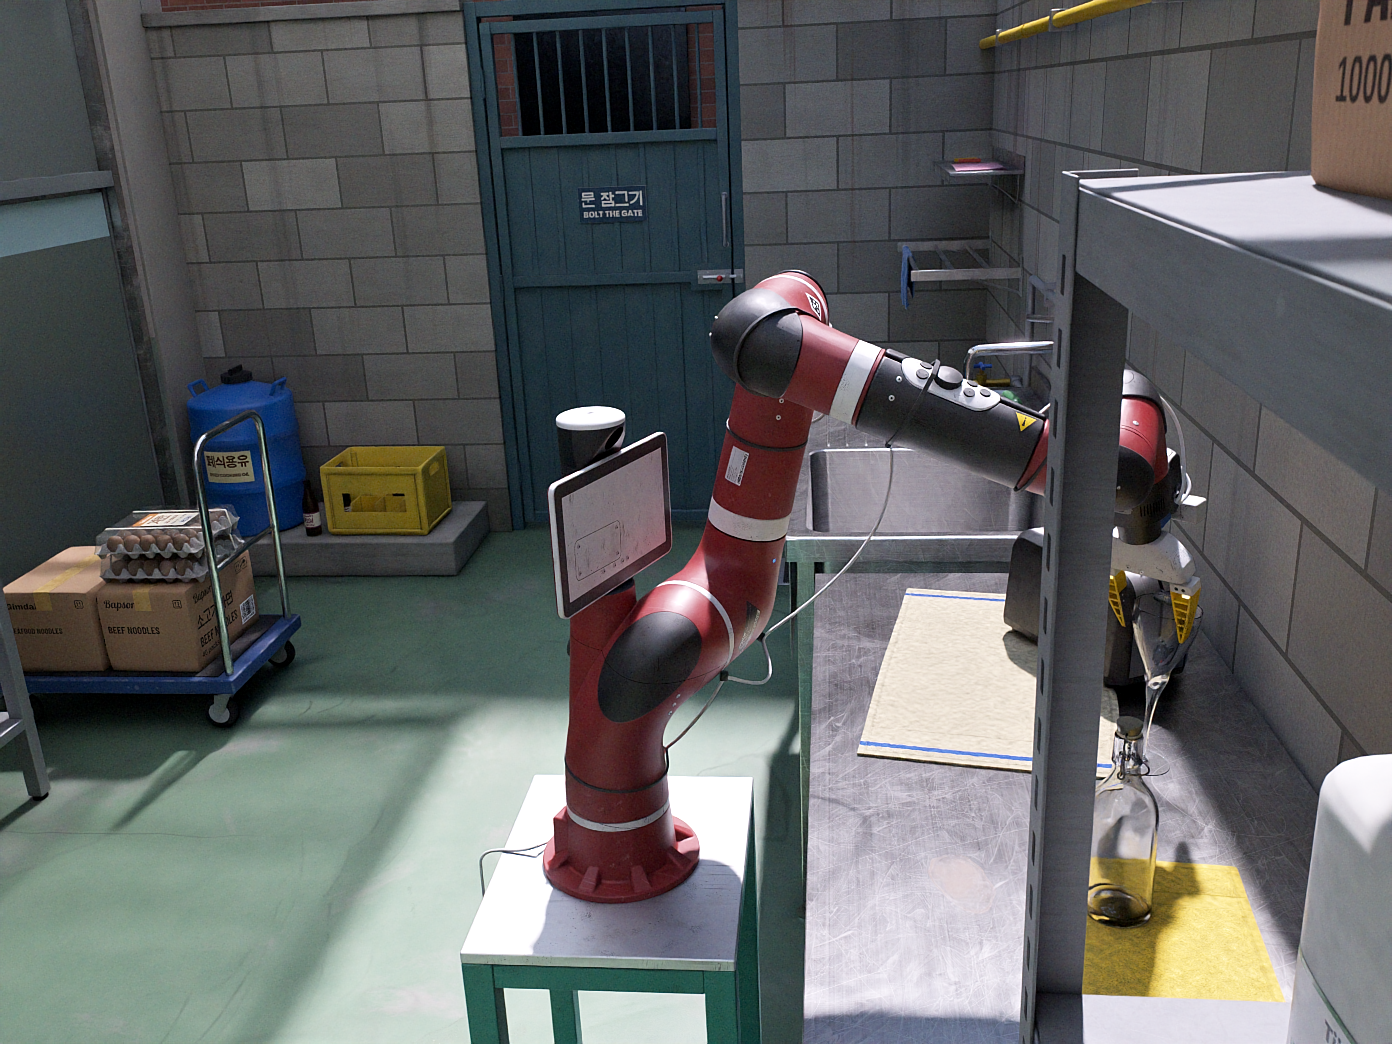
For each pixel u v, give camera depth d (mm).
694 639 1480
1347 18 525
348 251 5090
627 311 5105
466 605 4640
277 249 5119
